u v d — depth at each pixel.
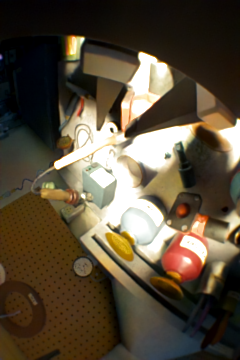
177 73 0.176
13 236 0.460
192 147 0.222
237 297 0.143
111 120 0.357
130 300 0.264
